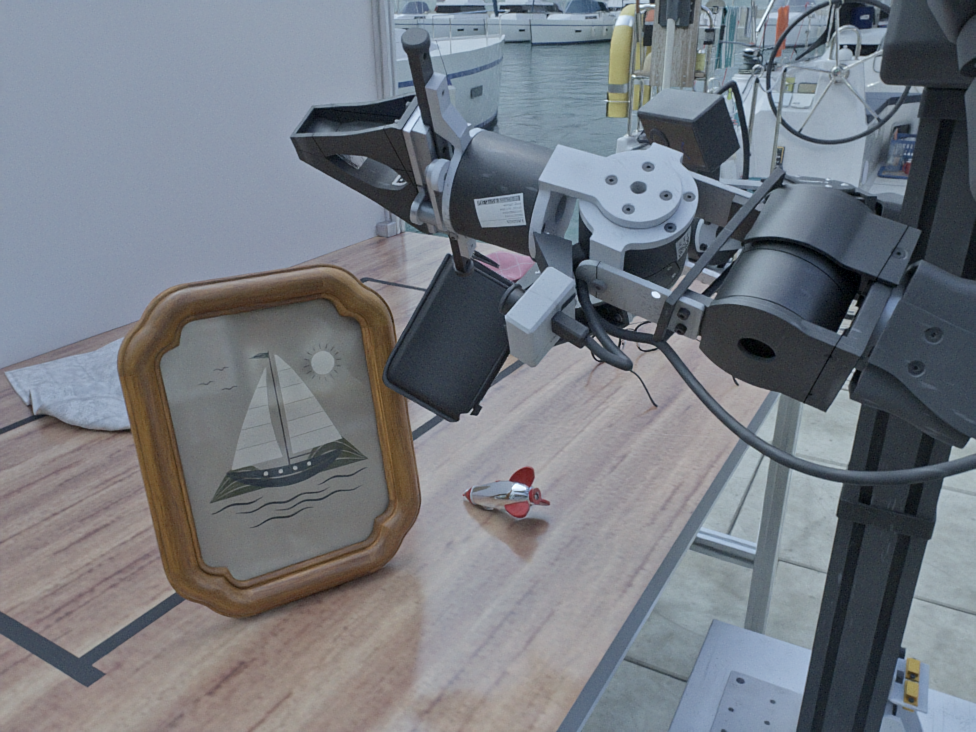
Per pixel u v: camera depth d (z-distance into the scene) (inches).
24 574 25.81
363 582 25.32
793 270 13.95
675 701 56.80
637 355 41.95
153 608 24.28
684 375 14.62
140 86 44.13
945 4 13.04
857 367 14.40
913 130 260.59
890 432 22.18
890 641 24.47
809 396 14.85
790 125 209.40
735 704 32.23
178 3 45.13
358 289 23.93
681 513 28.73
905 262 13.79
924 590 67.57
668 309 14.64
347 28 57.01
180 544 22.20
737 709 32.00
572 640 22.95
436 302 23.26
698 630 63.25
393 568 25.94
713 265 25.44
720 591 67.48
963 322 12.70
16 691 21.40
